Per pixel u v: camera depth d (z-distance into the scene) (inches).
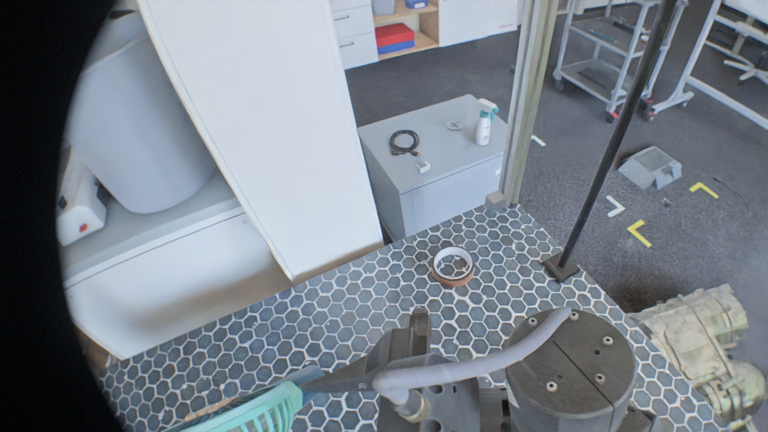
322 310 27.35
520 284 29.43
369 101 103.67
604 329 6.77
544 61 24.56
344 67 106.96
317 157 23.66
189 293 31.59
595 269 65.53
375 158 51.00
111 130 20.04
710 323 47.51
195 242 28.56
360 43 104.58
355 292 28.53
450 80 113.45
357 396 23.12
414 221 52.48
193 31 15.00
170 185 25.51
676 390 23.56
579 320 7.05
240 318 26.51
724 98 87.29
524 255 31.44
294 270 29.63
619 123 19.21
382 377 4.12
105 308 26.86
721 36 158.91
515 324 27.02
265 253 33.83
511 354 5.74
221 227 29.14
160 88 21.88
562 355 6.42
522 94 26.16
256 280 35.48
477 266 30.53
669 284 63.46
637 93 17.59
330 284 28.95
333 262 31.71
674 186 81.86
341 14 95.81
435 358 6.20
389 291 28.68
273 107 19.77
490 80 114.14
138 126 21.32
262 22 16.52
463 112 59.50
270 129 20.54
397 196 50.44
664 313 49.77
